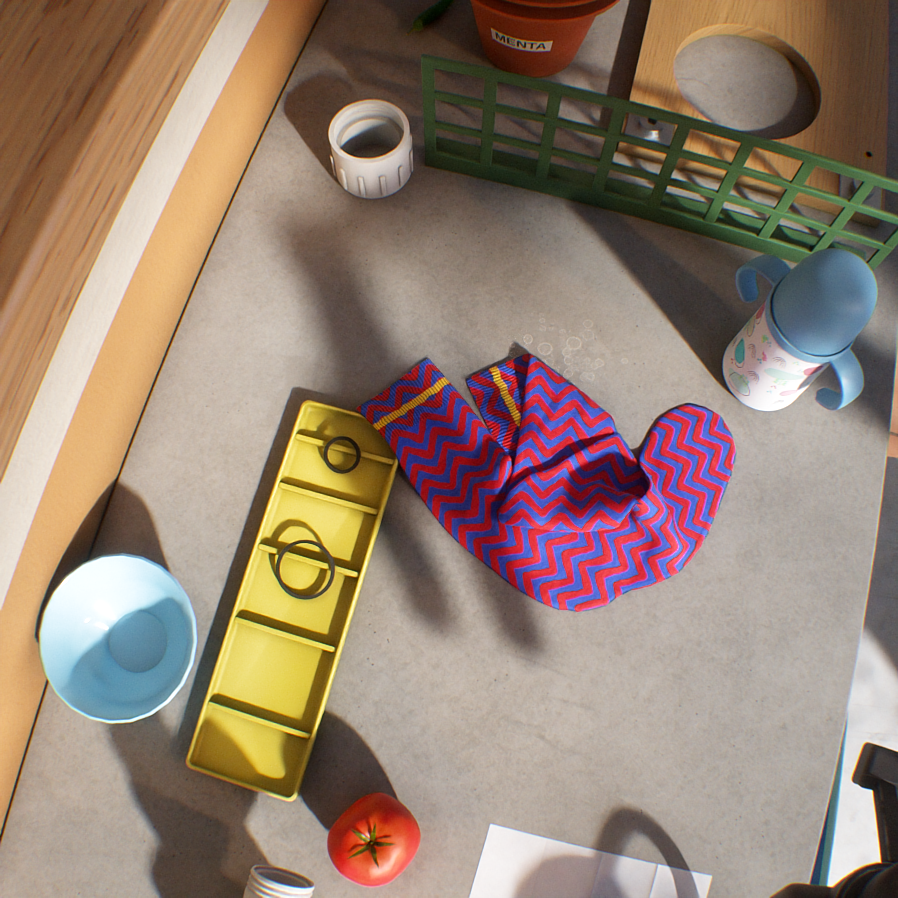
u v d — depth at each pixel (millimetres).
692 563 619
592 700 592
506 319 675
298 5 715
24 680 562
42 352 143
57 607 567
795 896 333
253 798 573
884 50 744
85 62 144
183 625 587
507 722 588
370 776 578
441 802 573
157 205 583
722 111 735
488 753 582
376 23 766
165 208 597
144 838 564
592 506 607
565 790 574
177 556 622
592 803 571
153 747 583
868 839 686
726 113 735
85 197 142
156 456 644
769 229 658
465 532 623
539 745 583
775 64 754
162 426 651
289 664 597
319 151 722
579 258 690
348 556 619
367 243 695
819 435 646
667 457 640
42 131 140
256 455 644
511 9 628
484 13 669
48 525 552
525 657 601
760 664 597
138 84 147
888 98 745
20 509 510
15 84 143
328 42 759
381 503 622
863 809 694
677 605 610
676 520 623
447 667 599
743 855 558
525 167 711
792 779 573
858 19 755
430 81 606
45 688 598
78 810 569
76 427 558
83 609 588
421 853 563
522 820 569
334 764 580
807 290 505
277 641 602
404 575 618
